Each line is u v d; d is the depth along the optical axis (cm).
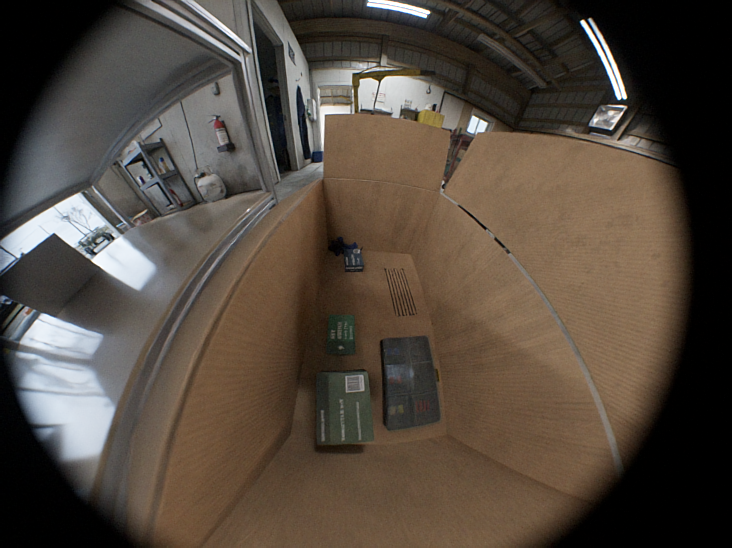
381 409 20.9
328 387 20.0
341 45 109.3
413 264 51.3
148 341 9.0
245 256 13.1
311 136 262.9
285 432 14.9
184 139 67.4
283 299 18.9
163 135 54.3
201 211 41.7
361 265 45.3
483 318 17.6
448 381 21.6
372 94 190.8
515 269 12.6
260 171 41.8
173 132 57.2
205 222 33.1
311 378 25.7
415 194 34.9
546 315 7.3
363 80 166.4
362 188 36.0
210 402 5.1
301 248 25.3
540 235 9.0
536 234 9.6
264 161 39.3
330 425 15.3
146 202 104.1
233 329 8.9
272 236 14.9
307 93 175.0
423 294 41.8
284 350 18.8
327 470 9.1
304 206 24.2
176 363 6.1
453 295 27.3
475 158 19.5
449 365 23.1
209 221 33.3
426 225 42.2
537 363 6.7
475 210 21.1
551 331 6.2
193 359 5.2
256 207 40.4
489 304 16.9
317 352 30.1
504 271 14.5
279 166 297.4
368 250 56.2
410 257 54.0
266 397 12.1
